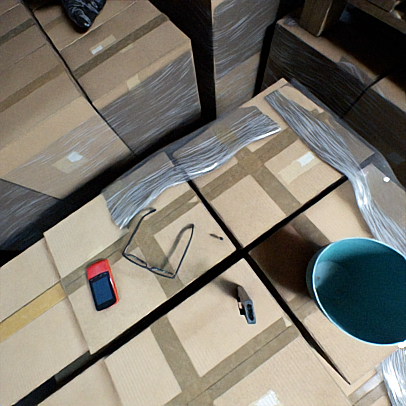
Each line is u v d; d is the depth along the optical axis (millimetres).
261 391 371
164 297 420
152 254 448
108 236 476
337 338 409
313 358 374
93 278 439
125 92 619
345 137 485
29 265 525
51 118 553
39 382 442
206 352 402
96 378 463
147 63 597
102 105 609
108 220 488
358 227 461
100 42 657
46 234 504
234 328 406
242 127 535
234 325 408
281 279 454
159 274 392
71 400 458
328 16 584
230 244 430
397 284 354
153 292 425
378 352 393
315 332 417
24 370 453
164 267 436
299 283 447
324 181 463
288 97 539
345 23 634
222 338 405
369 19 626
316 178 467
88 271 447
